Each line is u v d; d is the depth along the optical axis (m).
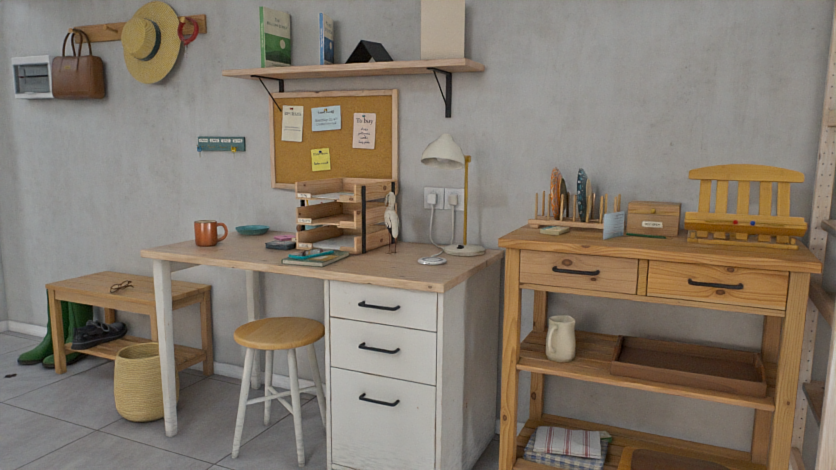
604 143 2.112
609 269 1.717
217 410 2.610
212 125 2.815
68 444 2.312
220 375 2.993
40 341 3.467
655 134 2.041
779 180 1.750
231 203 2.833
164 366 2.326
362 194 2.164
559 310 2.262
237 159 2.783
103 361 3.166
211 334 2.976
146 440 2.347
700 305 1.637
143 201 3.065
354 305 1.916
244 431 2.425
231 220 2.848
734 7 1.896
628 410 2.208
